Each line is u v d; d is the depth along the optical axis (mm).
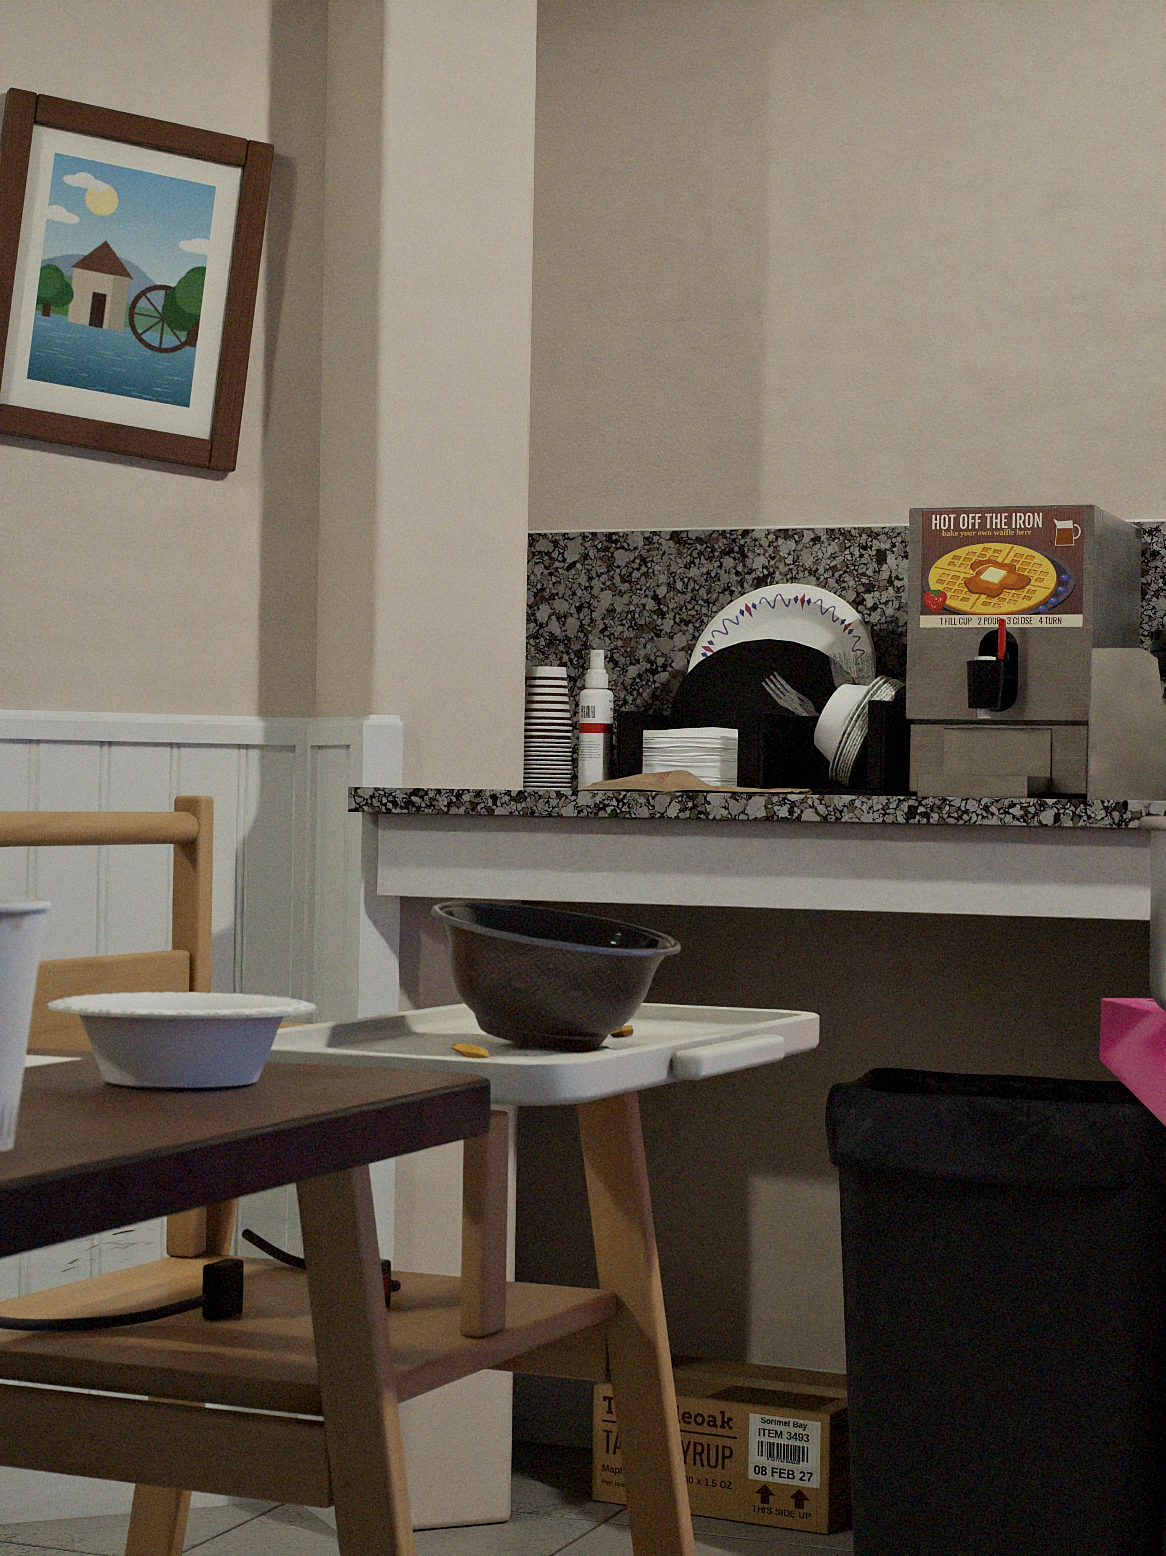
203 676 3651
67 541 3582
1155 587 3724
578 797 3338
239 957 3665
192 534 3645
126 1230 3609
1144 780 3222
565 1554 3447
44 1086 1552
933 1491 3262
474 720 3562
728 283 3963
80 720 3574
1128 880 3138
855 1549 3313
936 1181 3248
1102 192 3774
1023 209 3812
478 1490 3567
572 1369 2158
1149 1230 3181
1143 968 3743
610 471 4024
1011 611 3432
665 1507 2125
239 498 3669
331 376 3675
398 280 3522
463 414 3555
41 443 3569
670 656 3968
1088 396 3778
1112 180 3769
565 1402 4022
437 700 3543
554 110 4061
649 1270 2134
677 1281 3975
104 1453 1818
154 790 3621
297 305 3699
